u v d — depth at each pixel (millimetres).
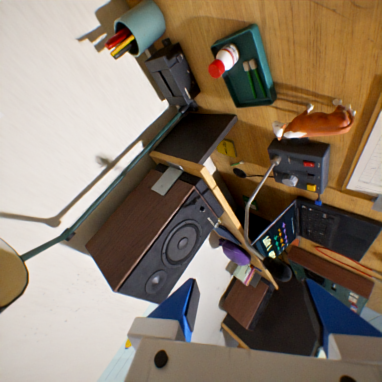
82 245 546
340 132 315
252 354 79
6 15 339
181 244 476
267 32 326
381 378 65
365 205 502
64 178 470
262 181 471
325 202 593
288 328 1257
